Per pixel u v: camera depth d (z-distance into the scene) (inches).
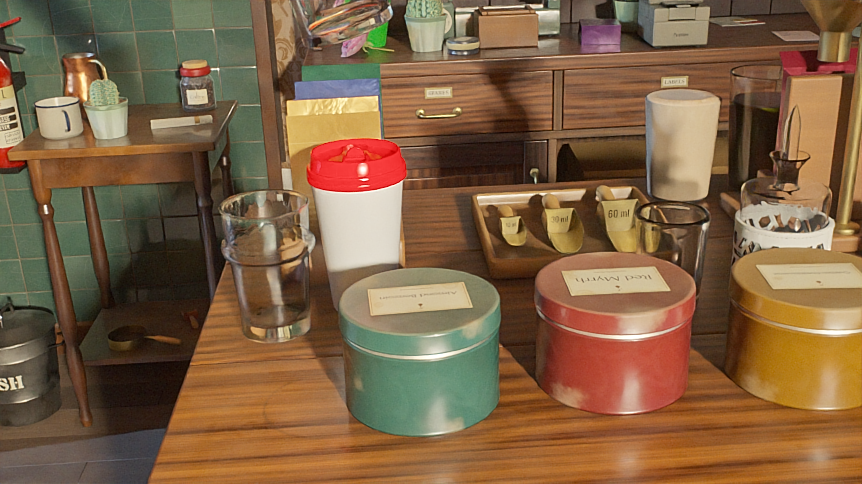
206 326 34.71
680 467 25.78
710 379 30.04
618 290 28.58
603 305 27.70
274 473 26.14
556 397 29.14
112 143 85.90
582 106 87.28
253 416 28.90
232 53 100.09
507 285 37.18
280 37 100.03
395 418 27.48
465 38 86.92
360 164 32.42
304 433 27.94
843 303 27.31
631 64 85.13
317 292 37.16
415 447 27.08
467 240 41.73
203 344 33.40
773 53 85.59
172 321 102.19
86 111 86.67
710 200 45.49
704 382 29.88
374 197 32.95
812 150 39.13
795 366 27.87
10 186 103.81
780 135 41.10
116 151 85.07
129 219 106.08
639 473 25.60
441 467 26.15
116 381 105.08
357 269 34.05
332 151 34.77
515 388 29.92
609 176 93.64
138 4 97.68
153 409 99.37
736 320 29.24
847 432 27.07
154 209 105.80
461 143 88.20
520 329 33.66
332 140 36.85
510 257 39.07
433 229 43.12
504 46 88.36
